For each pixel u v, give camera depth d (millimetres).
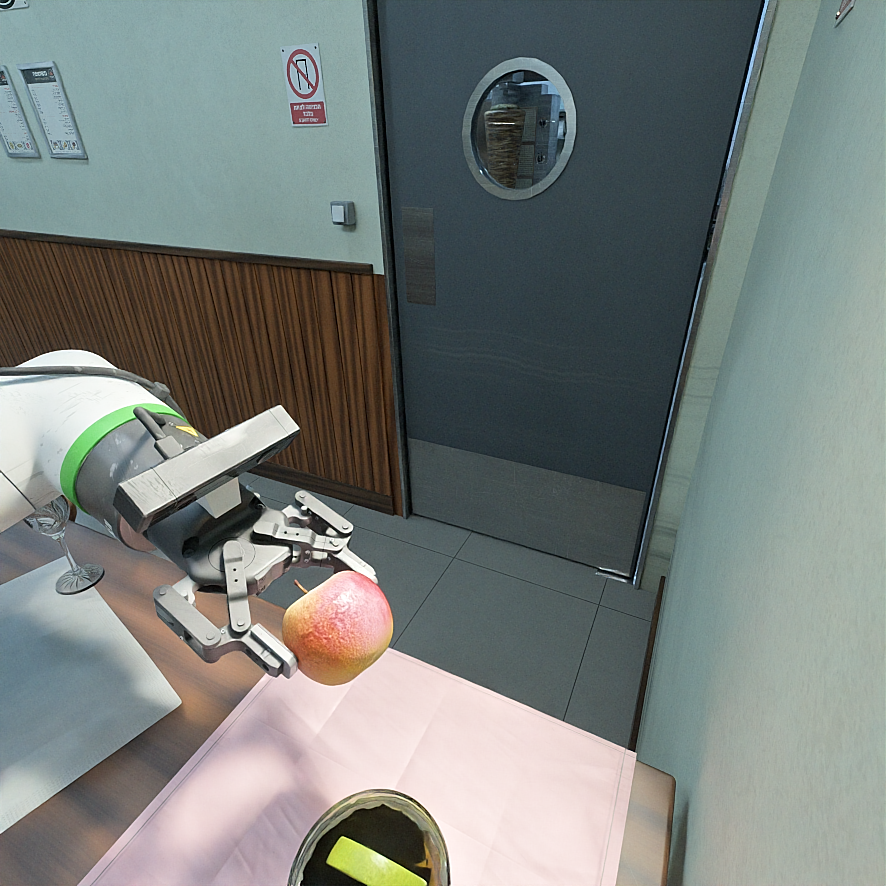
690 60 1280
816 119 657
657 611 1788
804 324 399
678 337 1574
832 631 201
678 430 1673
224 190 2033
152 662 530
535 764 435
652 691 1212
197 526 377
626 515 1935
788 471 335
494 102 3539
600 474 1906
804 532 268
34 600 607
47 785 433
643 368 1661
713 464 935
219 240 2161
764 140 1264
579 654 1774
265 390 2443
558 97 3439
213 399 2648
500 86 3267
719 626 465
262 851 387
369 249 1868
